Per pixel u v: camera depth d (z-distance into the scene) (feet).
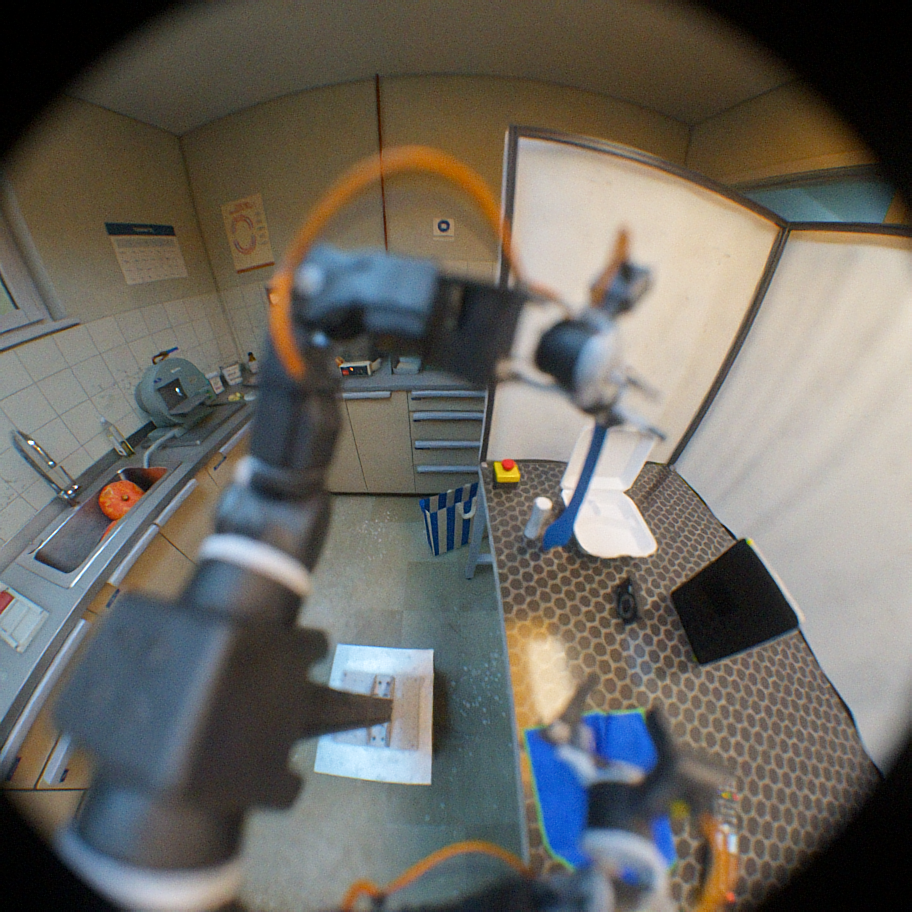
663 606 1.512
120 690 0.217
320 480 0.711
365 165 2.949
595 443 1.216
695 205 1.115
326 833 1.675
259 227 3.451
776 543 1.461
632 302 0.503
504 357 0.584
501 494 2.476
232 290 4.163
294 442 0.613
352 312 0.596
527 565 1.879
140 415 2.926
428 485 5.598
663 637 1.345
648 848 0.240
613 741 0.920
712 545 1.860
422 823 1.846
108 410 2.396
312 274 0.488
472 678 3.232
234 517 0.595
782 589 0.763
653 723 0.584
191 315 3.619
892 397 0.585
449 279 0.499
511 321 0.513
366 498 6.097
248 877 1.128
